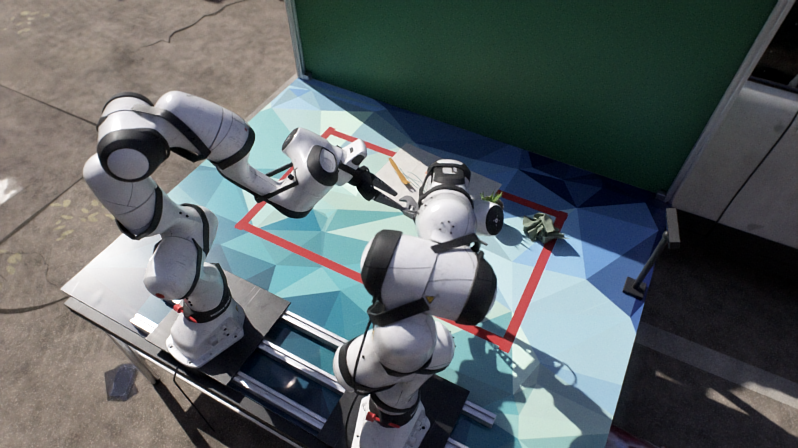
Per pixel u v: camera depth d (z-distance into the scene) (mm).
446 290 775
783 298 2468
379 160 2004
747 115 1825
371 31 2005
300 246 1739
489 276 793
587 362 1481
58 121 3266
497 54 1815
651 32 1526
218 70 3624
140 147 958
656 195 1870
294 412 1357
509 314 1578
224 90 3479
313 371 1434
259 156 2016
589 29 1605
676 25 1482
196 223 1235
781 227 2085
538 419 1378
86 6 4167
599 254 1723
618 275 1670
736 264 2592
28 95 3433
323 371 1428
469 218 846
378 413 1214
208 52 3764
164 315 1572
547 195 1891
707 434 2068
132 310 1583
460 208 844
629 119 1748
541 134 1959
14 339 2319
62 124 3248
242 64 3671
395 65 2064
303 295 1618
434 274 776
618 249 1736
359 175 1349
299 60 2258
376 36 2010
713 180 2082
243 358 1445
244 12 4123
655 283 2519
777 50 2341
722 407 2137
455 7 1768
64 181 2936
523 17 1678
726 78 1516
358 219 1815
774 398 2162
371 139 2081
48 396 2156
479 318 790
